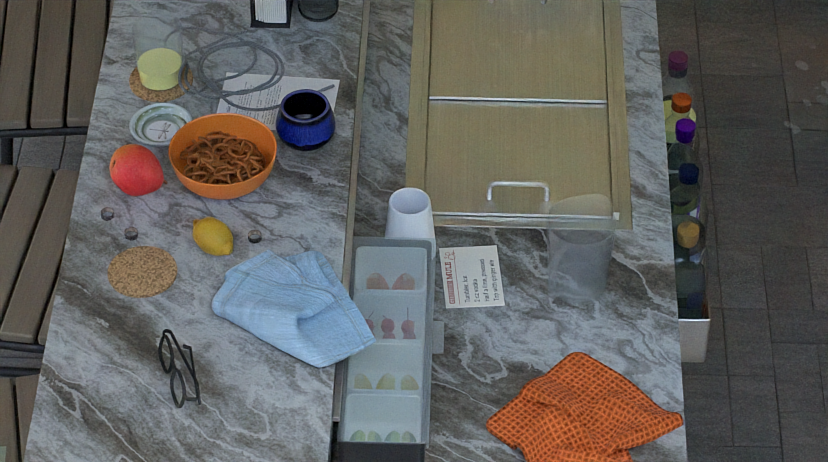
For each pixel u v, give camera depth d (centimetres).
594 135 375.1
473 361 341.0
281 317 320.1
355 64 366.0
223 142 347.0
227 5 376.8
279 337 319.6
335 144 352.5
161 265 333.1
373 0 401.9
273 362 320.3
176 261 334.5
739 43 539.1
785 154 511.4
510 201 364.0
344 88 361.9
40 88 412.1
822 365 466.0
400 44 393.2
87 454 308.4
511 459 327.4
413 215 347.3
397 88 385.0
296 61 366.6
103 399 315.4
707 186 504.0
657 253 357.0
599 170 369.1
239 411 313.9
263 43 369.8
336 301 328.2
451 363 340.7
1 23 425.7
